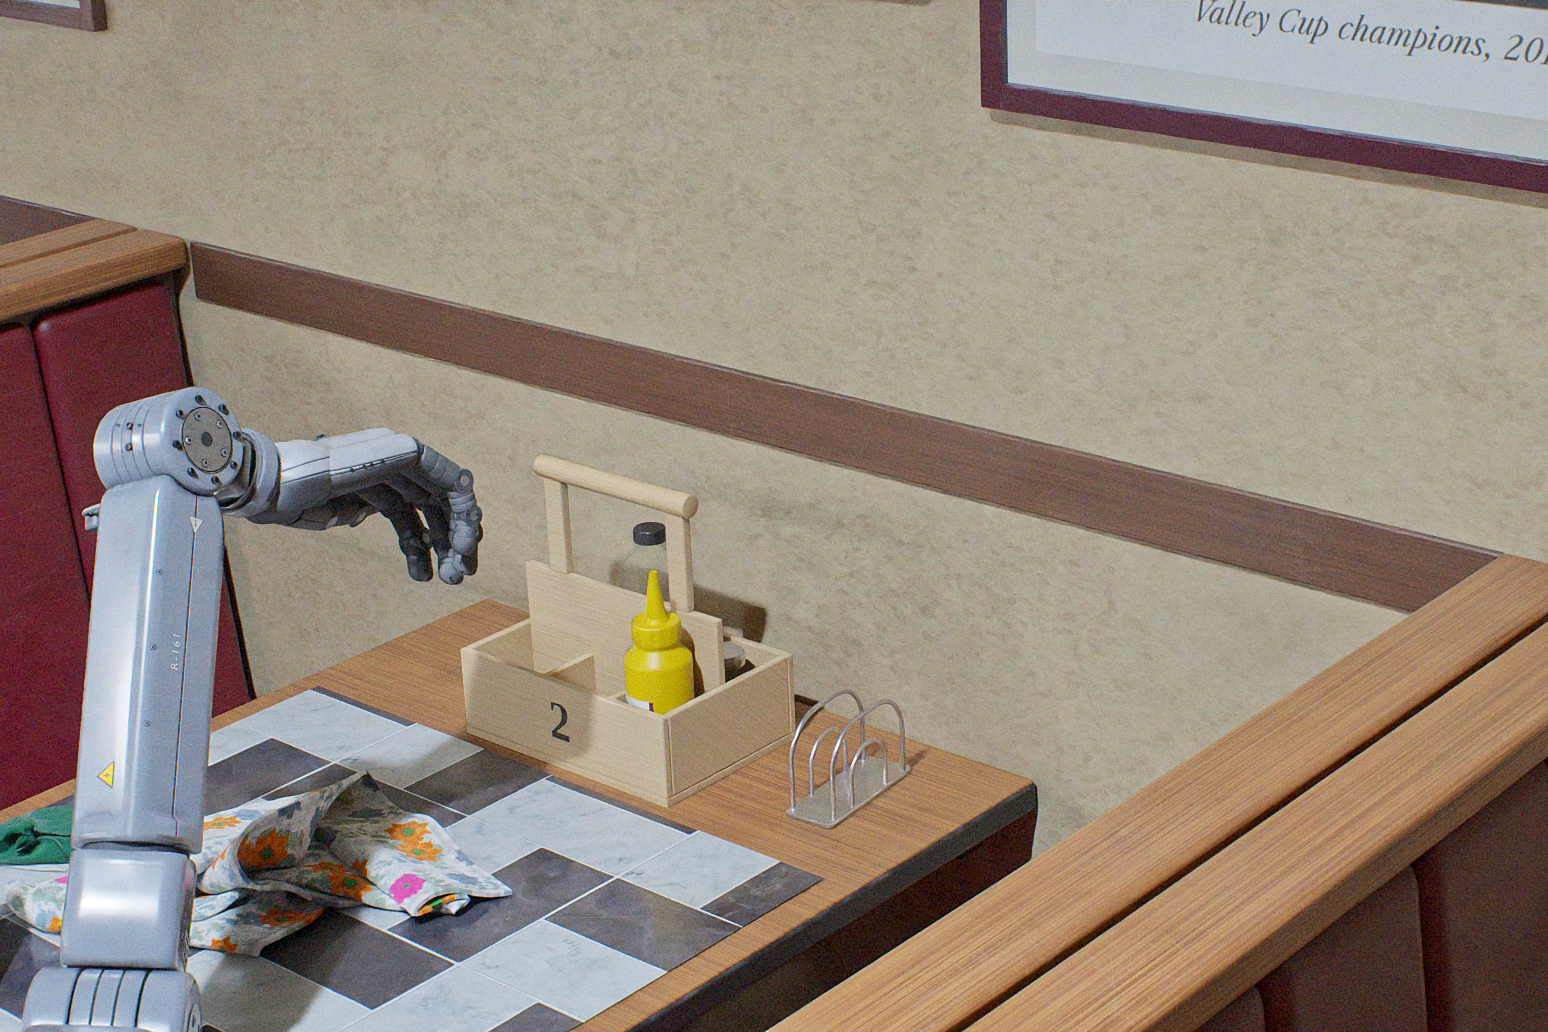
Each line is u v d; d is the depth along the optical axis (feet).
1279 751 5.783
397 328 9.312
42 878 7.684
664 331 8.503
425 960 7.191
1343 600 7.145
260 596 10.362
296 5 9.193
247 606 10.438
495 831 7.846
